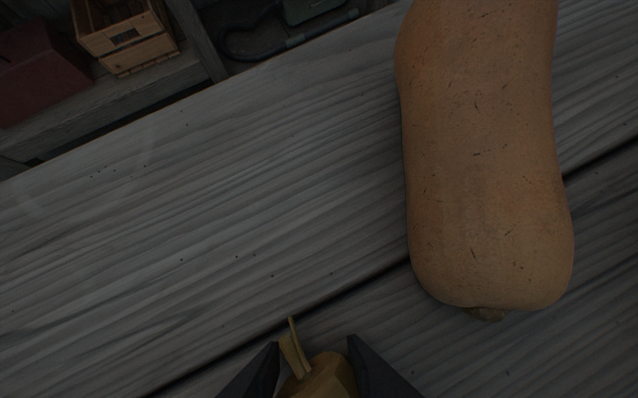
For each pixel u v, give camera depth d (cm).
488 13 7.7
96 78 98.5
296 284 11.1
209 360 10.7
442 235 7.6
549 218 6.6
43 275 12.1
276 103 13.8
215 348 10.7
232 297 11.2
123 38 101.3
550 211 6.7
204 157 13.2
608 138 11.9
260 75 14.4
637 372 9.4
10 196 13.4
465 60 7.9
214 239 12.0
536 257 6.5
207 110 14.0
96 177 13.3
